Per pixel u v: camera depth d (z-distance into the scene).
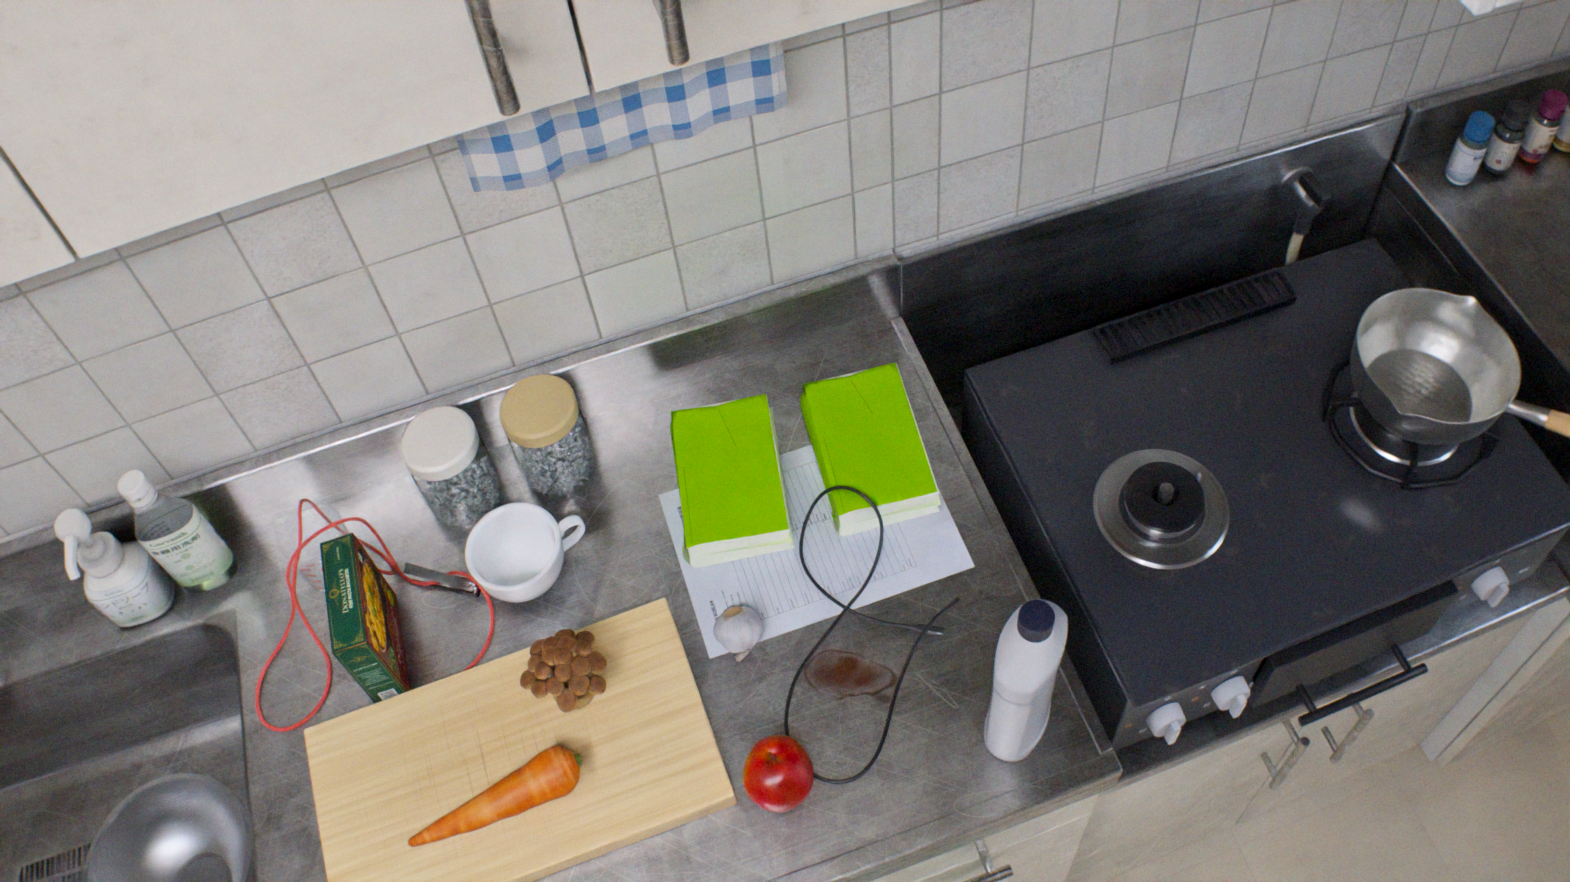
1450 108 1.534
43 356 1.138
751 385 1.460
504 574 1.328
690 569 1.325
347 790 1.184
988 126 1.334
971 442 1.573
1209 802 1.692
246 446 1.331
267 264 1.154
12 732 1.366
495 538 1.328
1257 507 1.363
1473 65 1.519
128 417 1.237
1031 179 1.422
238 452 1.333
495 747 1.200
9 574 1.317
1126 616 1.302
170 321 1.163
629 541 1.352
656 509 1.372
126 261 1.092
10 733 1.366
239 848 1.384
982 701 1.216
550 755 1.146
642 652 1.247
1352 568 1.310
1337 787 2.003
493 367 1.369
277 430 1.329
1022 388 1.481
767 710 1.228
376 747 1.208
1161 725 1.304
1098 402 1.461
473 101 0.683
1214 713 1.423
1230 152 1.499
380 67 0.645
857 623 1.275
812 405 1.383
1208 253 1.621
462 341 1.322
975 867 1.321
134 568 1.291
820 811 1.165
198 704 1.444
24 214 0.632
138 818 1.346
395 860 1.140
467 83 0.672
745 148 1.249
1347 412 1.425
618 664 1.241
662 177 1.241
